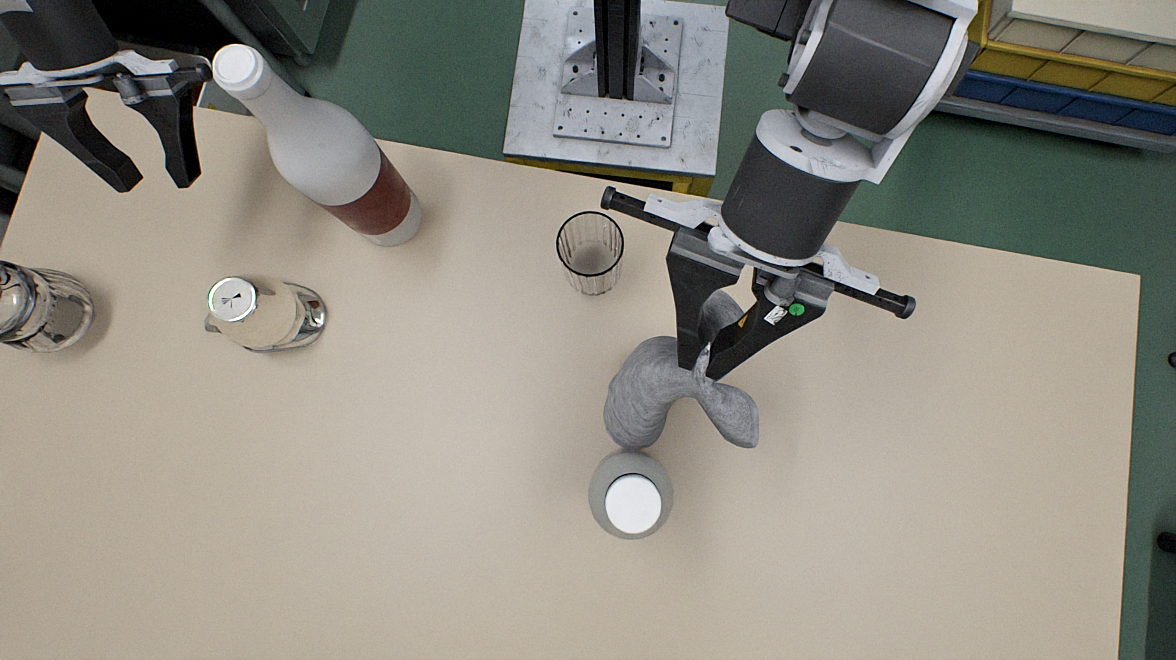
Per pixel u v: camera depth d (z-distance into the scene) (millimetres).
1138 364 1421
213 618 612
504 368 650
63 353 654
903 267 666
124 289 664
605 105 1006
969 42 287
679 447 637
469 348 653
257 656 606
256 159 687
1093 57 1187
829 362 650
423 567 619
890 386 646
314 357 652
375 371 650
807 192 269
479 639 608
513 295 662
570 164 1022
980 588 614
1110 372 647
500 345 654
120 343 655
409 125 1519
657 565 618
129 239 673
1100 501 627
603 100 1007
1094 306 658
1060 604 612
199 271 667
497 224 674
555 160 1009
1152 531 1364
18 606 614
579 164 1014
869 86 236
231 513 628
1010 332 654
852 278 316
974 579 615
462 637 608
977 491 629
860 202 1484
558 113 1004
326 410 644
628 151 1004
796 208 275
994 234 1471
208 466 635
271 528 625
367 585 616
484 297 662
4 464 636
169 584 617
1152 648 1326
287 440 639
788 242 287
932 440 637
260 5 1257
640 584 616
